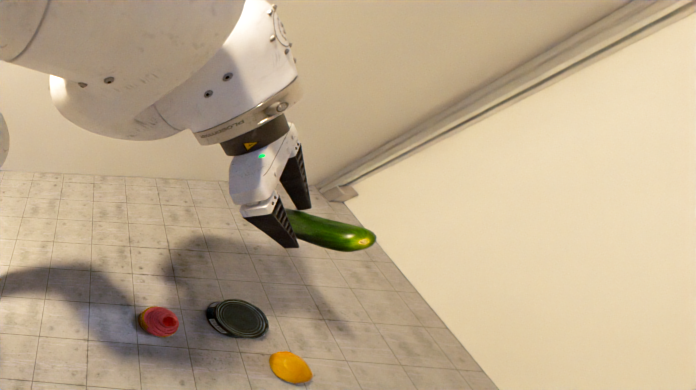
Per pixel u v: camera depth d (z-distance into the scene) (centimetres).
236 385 35.2
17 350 38.0
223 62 16.1
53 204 57.2
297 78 17.1
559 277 31.4
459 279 39.4
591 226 29.9
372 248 49.5
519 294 34.1
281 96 17.2
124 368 36.5
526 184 34.5
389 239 48.5
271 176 20.3
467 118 38.8
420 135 43.1
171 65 12.8
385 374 36.0
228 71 16.4
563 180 31.9
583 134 31.0
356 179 54.1
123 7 9.2
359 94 39.3
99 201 57.7
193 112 19.8
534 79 32.9
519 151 35.3
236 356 37.5
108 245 50.1
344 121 44.0
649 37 27.9
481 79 36.0
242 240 50.8
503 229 35.9
